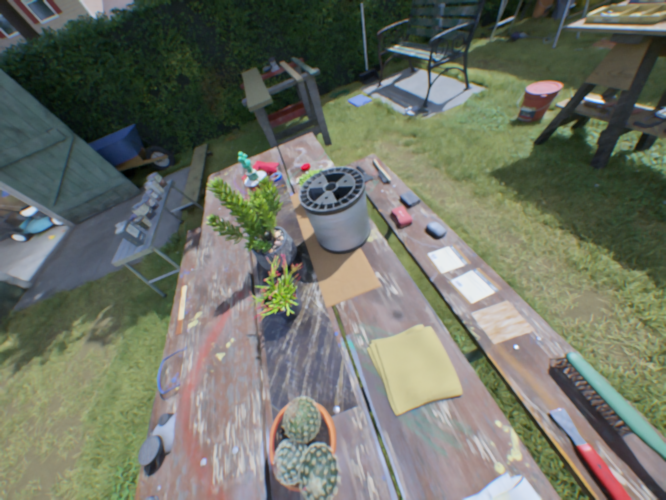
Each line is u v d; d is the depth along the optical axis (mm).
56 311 2169
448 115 2384
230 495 432
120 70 2982
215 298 749
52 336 1972
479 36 3662
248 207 588
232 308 705
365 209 642
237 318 677
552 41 2828
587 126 1763
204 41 3062
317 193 657
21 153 2587
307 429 337
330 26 3284
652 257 1092
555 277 1193
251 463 454
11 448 1417
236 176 1261
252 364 578
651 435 490
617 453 527
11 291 2430
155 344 1589
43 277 2637
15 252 3312
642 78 1207
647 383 855
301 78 2178
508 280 1209
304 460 313
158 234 2539
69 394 1551
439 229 1010
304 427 333
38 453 1358
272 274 541
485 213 1541
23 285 2526
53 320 2106
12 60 2761
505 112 2144
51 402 1554
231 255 860
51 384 1649
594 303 1078
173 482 469
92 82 3015
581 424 569
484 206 1593
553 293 1144
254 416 504
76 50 2803
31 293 2490
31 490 1233
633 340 963
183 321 1116
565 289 1146
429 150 2131
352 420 453
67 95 3047
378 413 449
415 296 573
